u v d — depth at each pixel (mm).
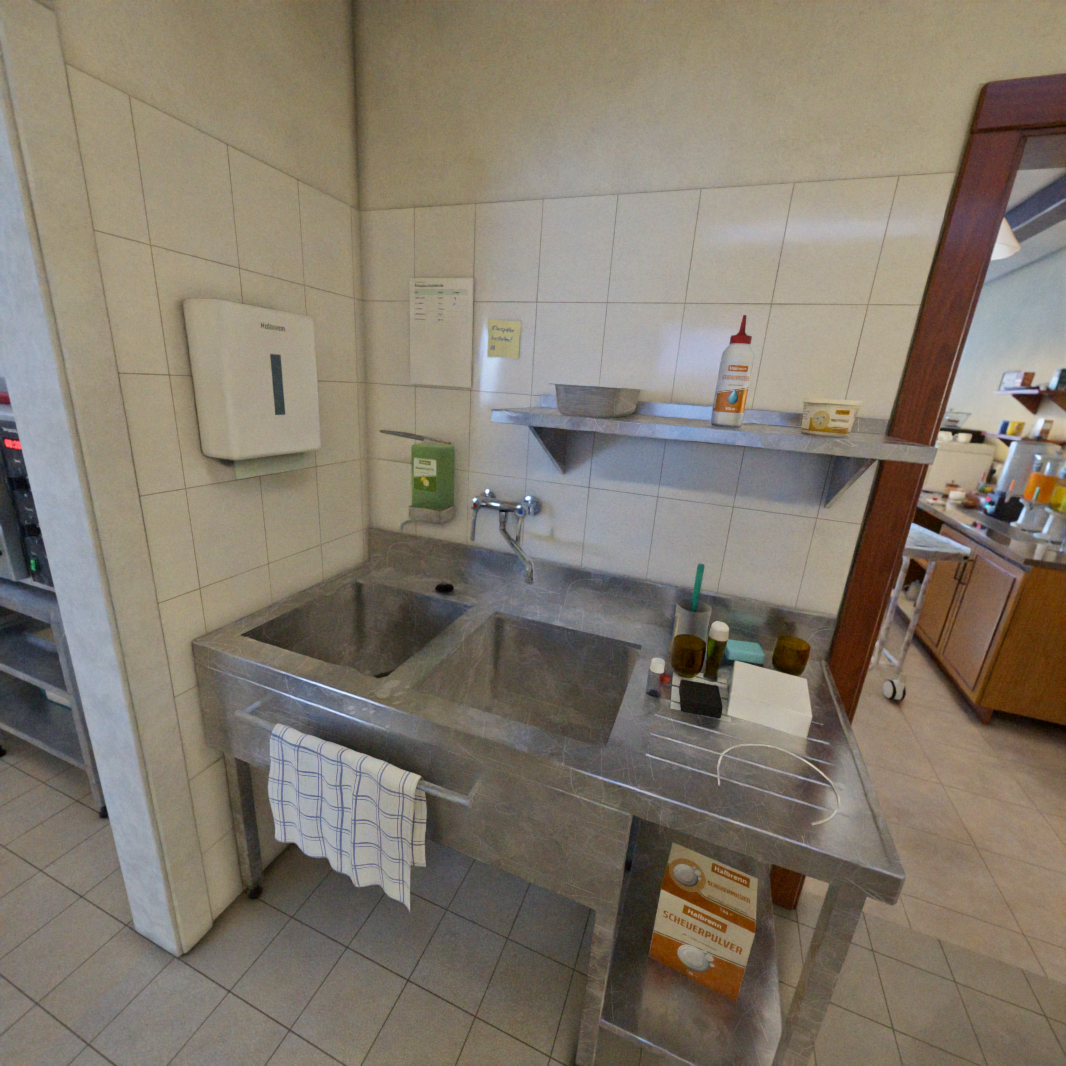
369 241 1512
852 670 1306
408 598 1599
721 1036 1055
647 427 1022
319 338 1431
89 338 914
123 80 916
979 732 2481
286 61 1208
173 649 1175
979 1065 1214
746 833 793
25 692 1980
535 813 943
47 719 1843
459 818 1022
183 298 1068
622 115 1198
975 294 1040
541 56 1229
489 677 1518
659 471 1371
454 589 1622
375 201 1480
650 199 1215
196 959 1324
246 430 1130
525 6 1214
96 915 1412
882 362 1130
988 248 1012
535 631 1456
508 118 1291
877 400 1151
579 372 1382
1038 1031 1289
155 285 1014
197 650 1205
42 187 821
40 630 1901
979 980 1396
